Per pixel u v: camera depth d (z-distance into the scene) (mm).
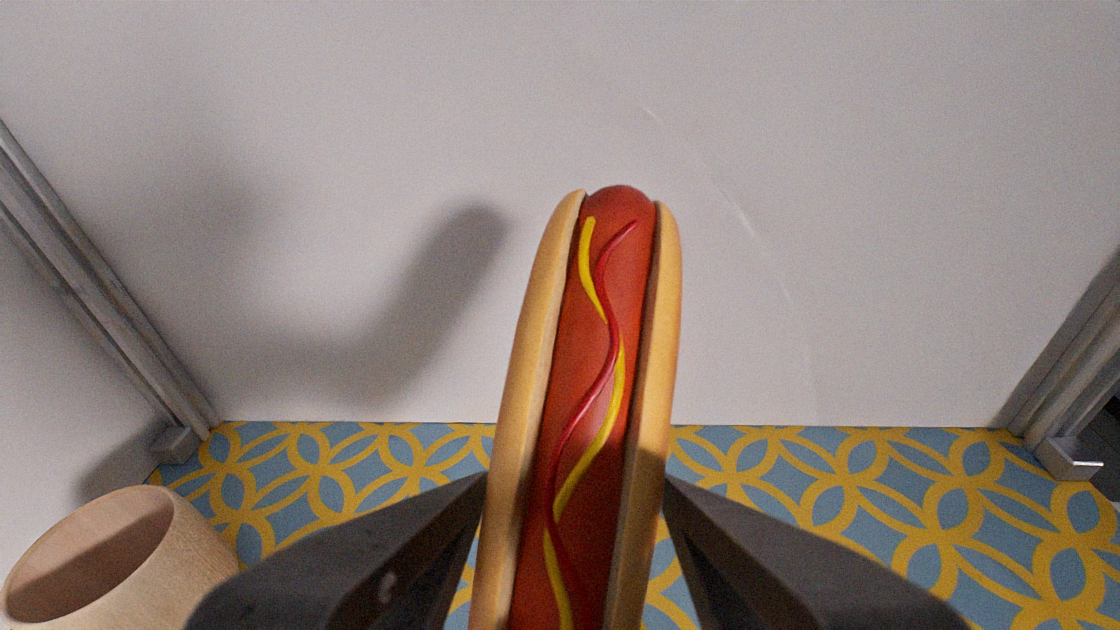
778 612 71
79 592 218
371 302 276
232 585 66
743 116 202
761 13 180
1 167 224
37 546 203
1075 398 259
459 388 315
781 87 195
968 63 185
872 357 276
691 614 227
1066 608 219
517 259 252
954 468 282
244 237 255
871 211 224
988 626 215
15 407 243
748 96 198
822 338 270
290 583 67
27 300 249
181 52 202
